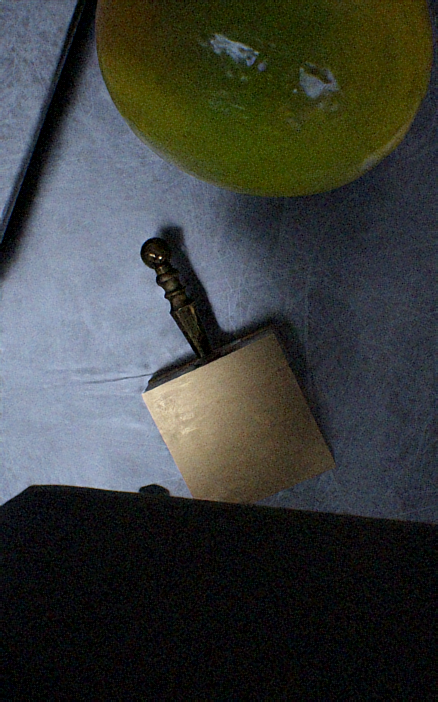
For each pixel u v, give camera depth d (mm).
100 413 299
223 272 287
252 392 276
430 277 284
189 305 273
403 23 211
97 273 290
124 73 220
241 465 280
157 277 274
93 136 282
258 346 273
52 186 286
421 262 283
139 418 298
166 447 299
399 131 225
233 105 208
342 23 202
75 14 259
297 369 292
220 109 209
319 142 214
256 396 276
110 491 51
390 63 211
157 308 291
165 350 293
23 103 264
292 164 219
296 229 283
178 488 302
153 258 270
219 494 282
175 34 206
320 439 277
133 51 214
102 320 293
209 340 292
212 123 213
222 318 290
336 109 210
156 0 207
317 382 292
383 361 290
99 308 292
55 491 50
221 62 204
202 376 276
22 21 259
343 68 205
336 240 283
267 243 285
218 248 286
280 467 279
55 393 298
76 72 279
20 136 266
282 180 225
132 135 281
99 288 291
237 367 274
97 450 301
